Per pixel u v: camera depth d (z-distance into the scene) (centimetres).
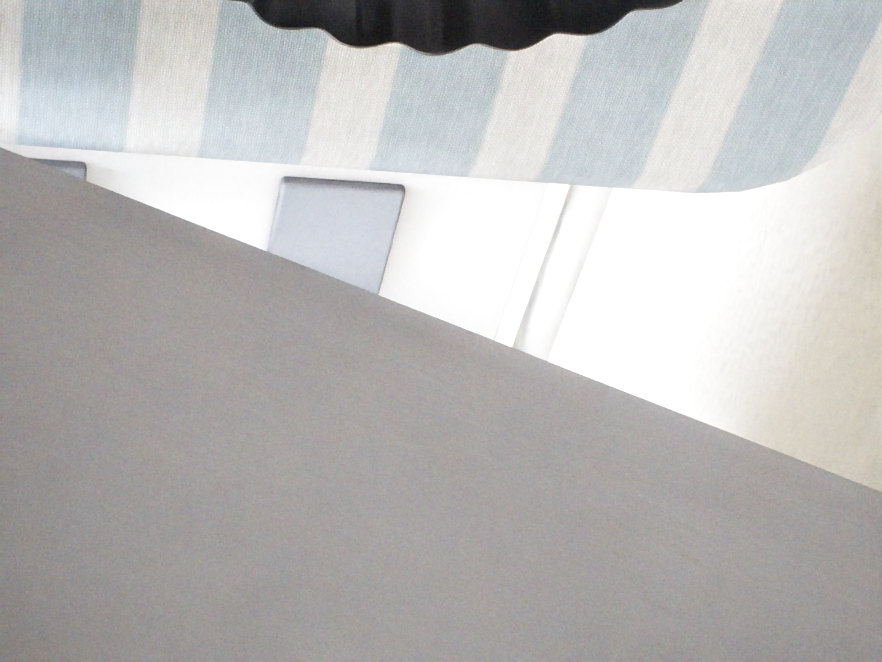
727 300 62.7
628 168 34.8
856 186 53.4
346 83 32.6
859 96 33.9
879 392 51.3
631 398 5.7
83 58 31.6
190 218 38.0
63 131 32.9
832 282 54.6
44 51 31.5
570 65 32.7
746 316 61.0
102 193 5.3
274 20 29.0
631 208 73.3
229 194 37.6
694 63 32.9
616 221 75.1
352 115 33.2
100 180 37.0
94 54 31.6
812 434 55.4
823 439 54.6
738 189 35.8
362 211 37.9
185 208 37.8
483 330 41.5
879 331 51.5
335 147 33.7
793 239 57.6
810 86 33.6
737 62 33.0
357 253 38.8
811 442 55.4
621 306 73.8
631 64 32.8
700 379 64.8
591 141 34.2
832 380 54.3
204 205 37.7
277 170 37.2
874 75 33.5
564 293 40.8
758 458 5.1
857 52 33.1
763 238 60.0
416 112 33.2
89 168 36.7
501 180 37.9
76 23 31.1
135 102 32.5
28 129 32.8
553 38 32.2
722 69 33.1
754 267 60.6
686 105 33.7
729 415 62.0
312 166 37.2
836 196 54.7
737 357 61.6
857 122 34.5
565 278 40.4
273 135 33.4
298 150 33.7
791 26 32.5
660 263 69.6
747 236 61.3
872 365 51.8
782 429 57.6
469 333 5.7
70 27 31.1
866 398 52.0
